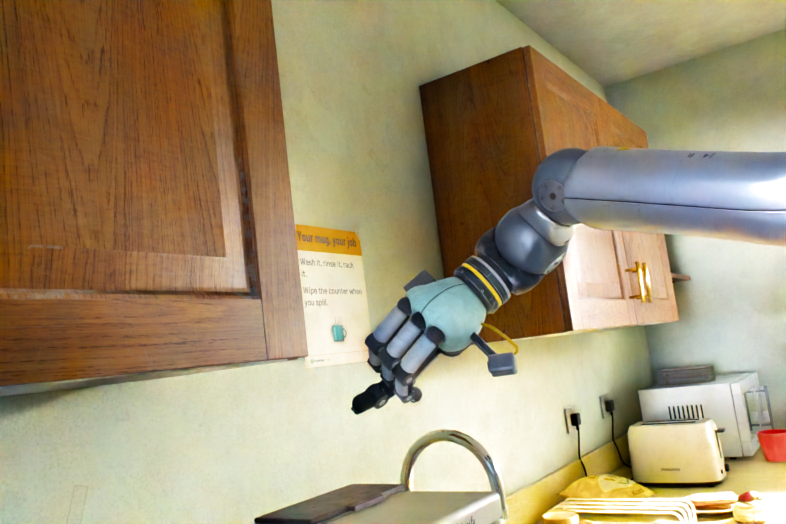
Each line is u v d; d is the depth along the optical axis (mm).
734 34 2955
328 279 1396
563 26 2678
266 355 781
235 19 834
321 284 1375
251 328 769
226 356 732
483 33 2276
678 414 2551
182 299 699
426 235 1749
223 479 1098
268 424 1197
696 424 2126
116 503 943
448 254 1776
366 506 816
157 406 1022
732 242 3045
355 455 1373
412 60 1848
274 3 1411
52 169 609
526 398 2062
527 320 1647
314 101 1464
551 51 2823
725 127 3079
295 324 828
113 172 659
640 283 1973
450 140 1785
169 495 1013
